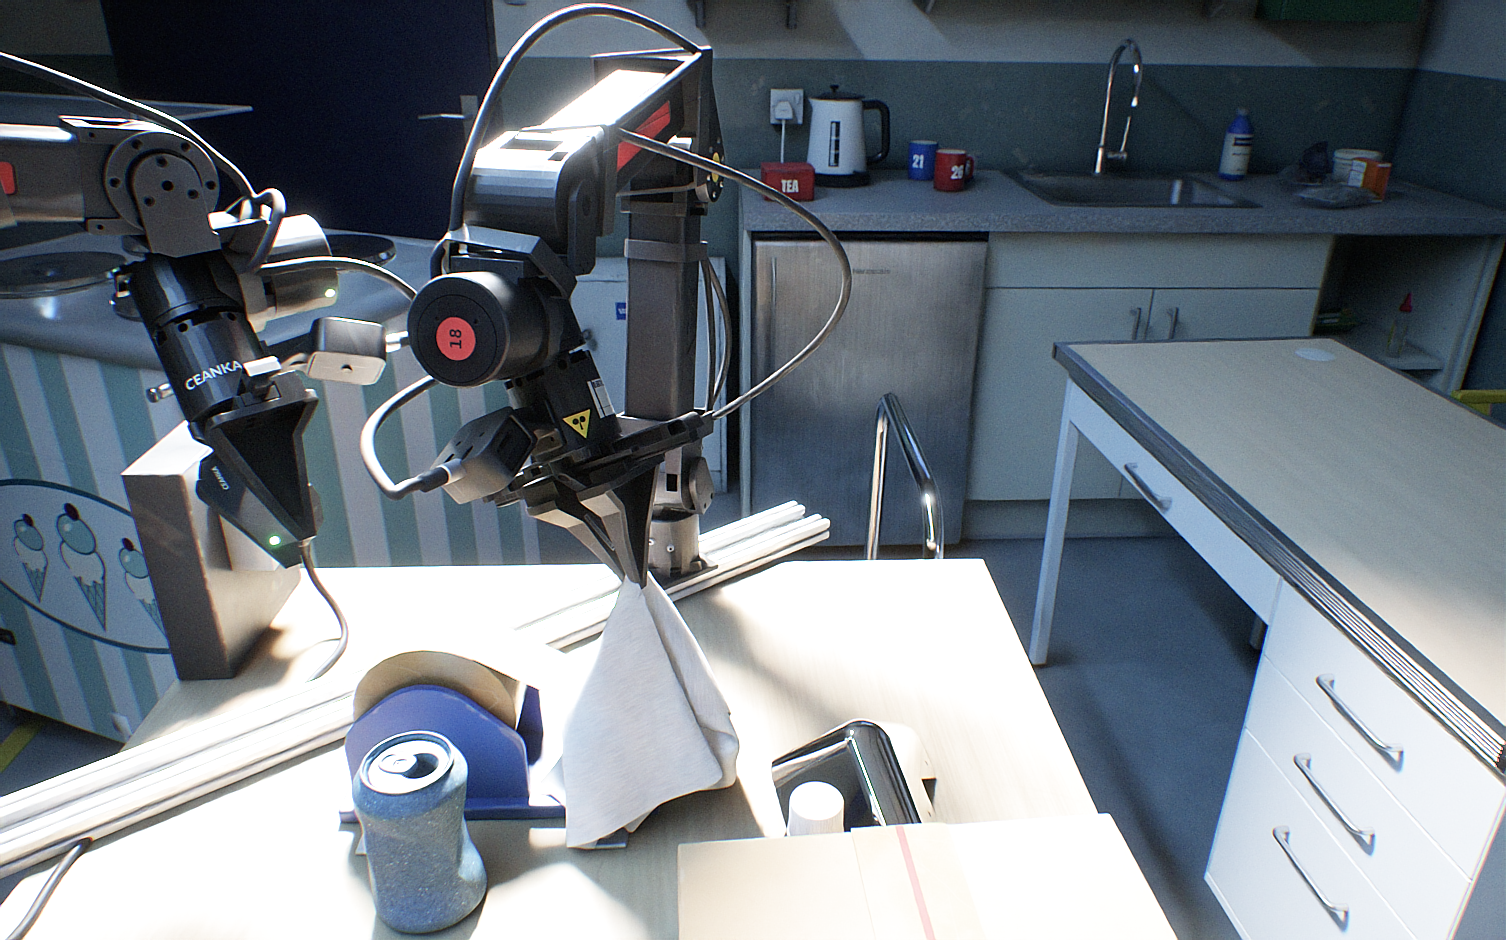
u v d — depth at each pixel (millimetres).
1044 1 2736
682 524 938
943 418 2567
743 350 2508
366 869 670
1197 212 2415
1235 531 1468
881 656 892
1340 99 2881
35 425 1637
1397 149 2935
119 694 1856
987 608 962
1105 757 2039
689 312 875
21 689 1976
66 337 1525
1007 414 2615
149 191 588
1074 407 2013
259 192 2834
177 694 830
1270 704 1390
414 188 2852
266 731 761
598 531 655
